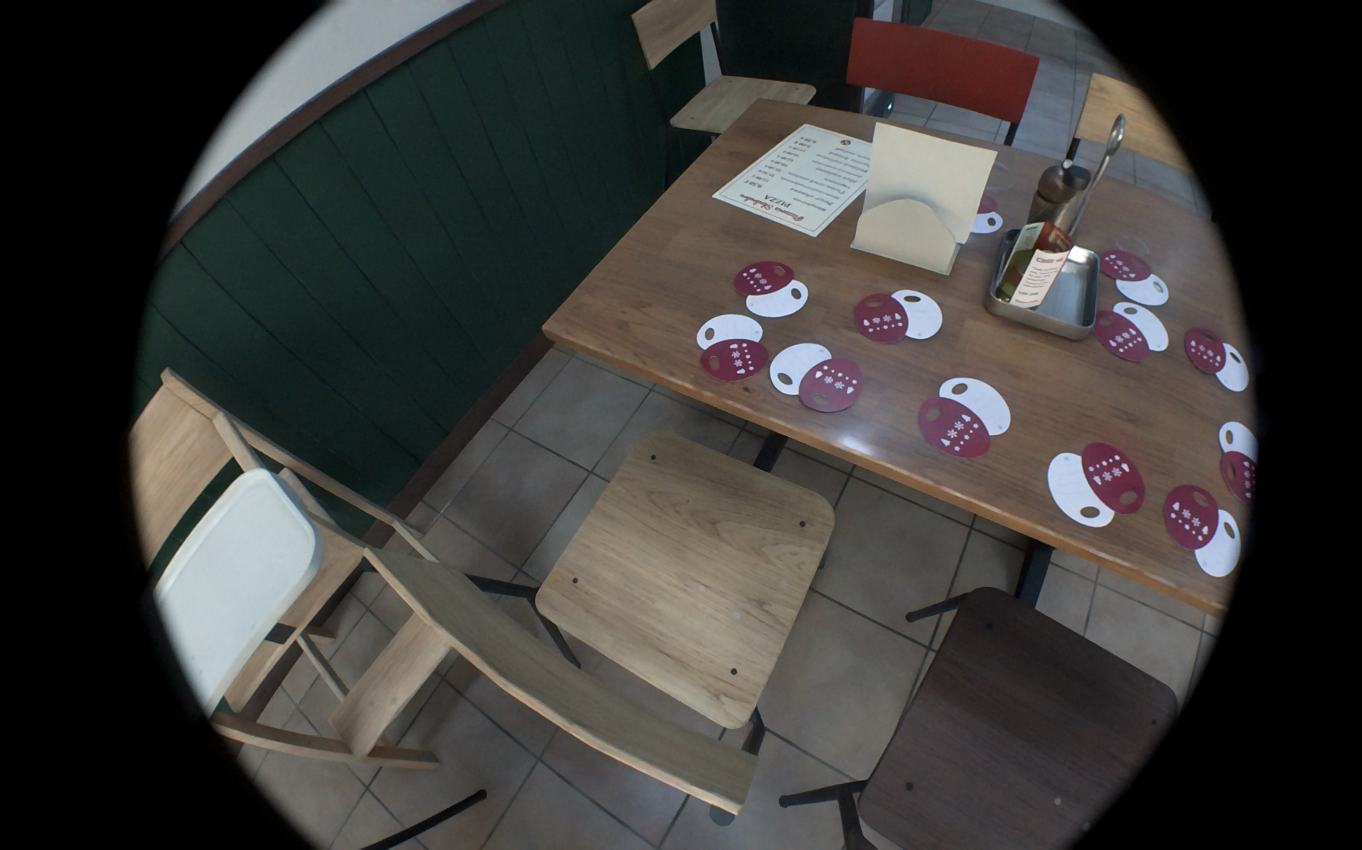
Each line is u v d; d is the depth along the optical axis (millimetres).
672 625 763
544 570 1310
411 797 1044
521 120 1249
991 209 739
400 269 1134
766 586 776
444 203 1162
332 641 1259
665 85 1680
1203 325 582
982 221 727
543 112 1296
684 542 831
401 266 1133
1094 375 566
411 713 1150
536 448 1518
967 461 532
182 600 557
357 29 811
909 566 1196
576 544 853
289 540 587
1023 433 540
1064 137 2074
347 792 1055
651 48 1386
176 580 575
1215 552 432
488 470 1499
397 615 1289
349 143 909
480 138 1169
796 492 852
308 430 1078
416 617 988
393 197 1044
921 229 645
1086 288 632
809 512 830
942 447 543
